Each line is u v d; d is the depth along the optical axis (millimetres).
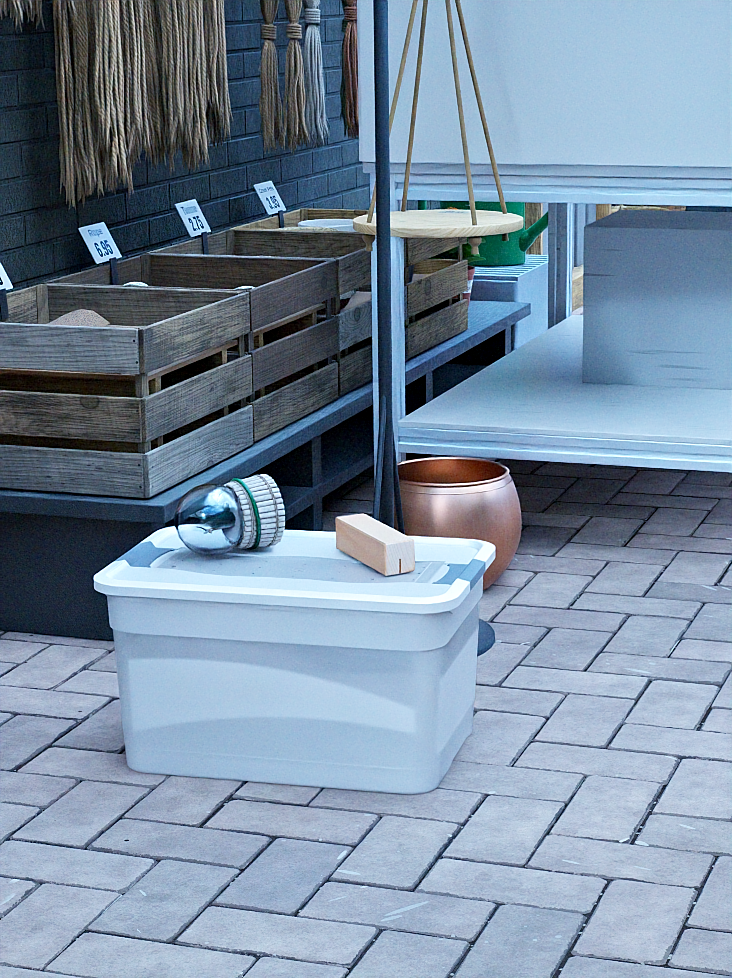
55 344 3324
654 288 4186
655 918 2397
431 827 2663
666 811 2705
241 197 4813
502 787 2792
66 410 3343
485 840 2622
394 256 3868
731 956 2303
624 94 3650
